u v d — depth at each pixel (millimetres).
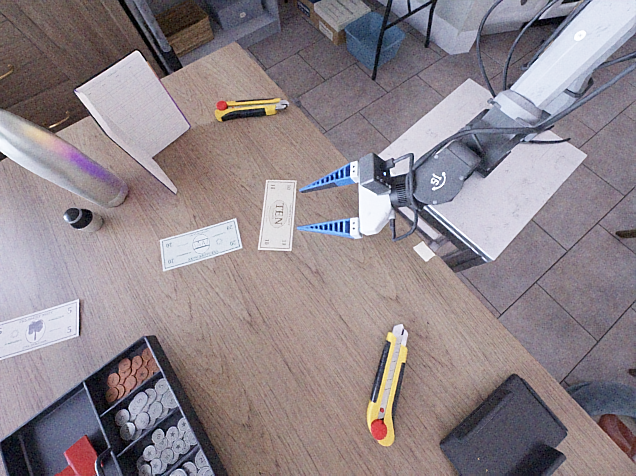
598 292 1157
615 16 216
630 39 1679
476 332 423
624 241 1232
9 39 1020
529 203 491
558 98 358
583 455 366
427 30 1606
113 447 333
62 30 1090
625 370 1052
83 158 421
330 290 451
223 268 469
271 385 405
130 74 421
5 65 1066
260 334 430
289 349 421
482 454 358
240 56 650
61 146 386
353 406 393
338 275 460
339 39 1687
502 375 402
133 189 528
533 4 1500
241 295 452
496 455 358
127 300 454
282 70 1657
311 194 515
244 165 542
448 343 419
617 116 1476
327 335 427
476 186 506
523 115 271
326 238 484
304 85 1610
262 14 1711
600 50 229
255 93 608
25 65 1101
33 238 497
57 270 475
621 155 1390
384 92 1576
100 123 360
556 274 1187
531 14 1553
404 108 1531
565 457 339
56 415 365
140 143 510
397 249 473
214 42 1631
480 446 361
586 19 227
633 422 948
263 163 542
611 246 1225
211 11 1652
